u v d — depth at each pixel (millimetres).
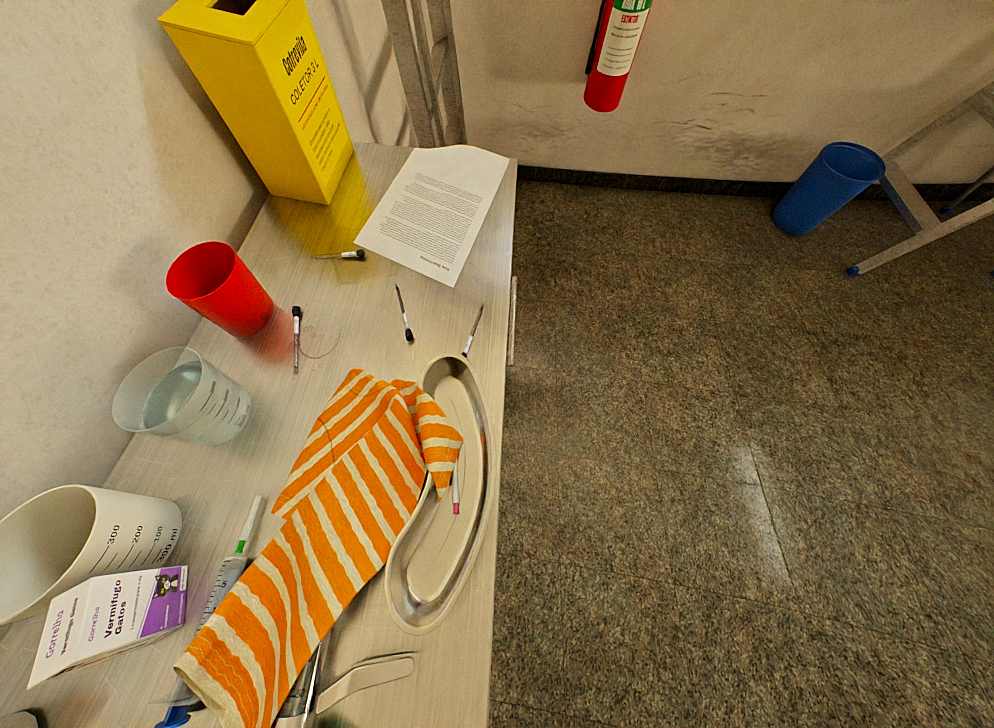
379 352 453
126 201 405
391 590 306
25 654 326
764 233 1739
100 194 384
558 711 952
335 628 326
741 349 1451
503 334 468
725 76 1447
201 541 357
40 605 274
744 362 1425
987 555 1161
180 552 353
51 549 319
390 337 463
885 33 1340
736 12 1297
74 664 258
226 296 401
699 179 1801
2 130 324
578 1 1298
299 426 408
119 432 415
